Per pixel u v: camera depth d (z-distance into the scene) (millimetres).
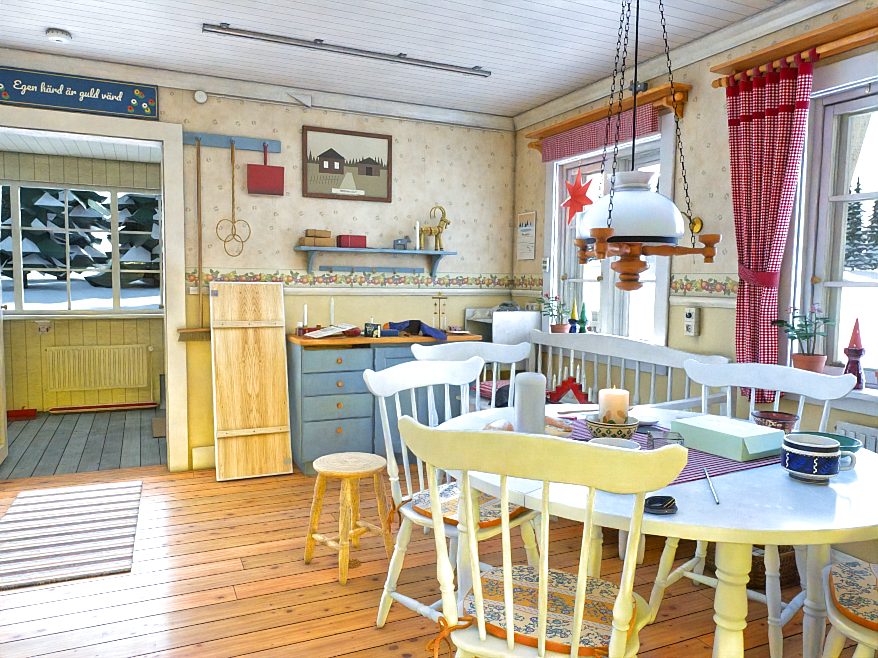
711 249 1882
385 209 4542
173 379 4036
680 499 1445
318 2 2870
